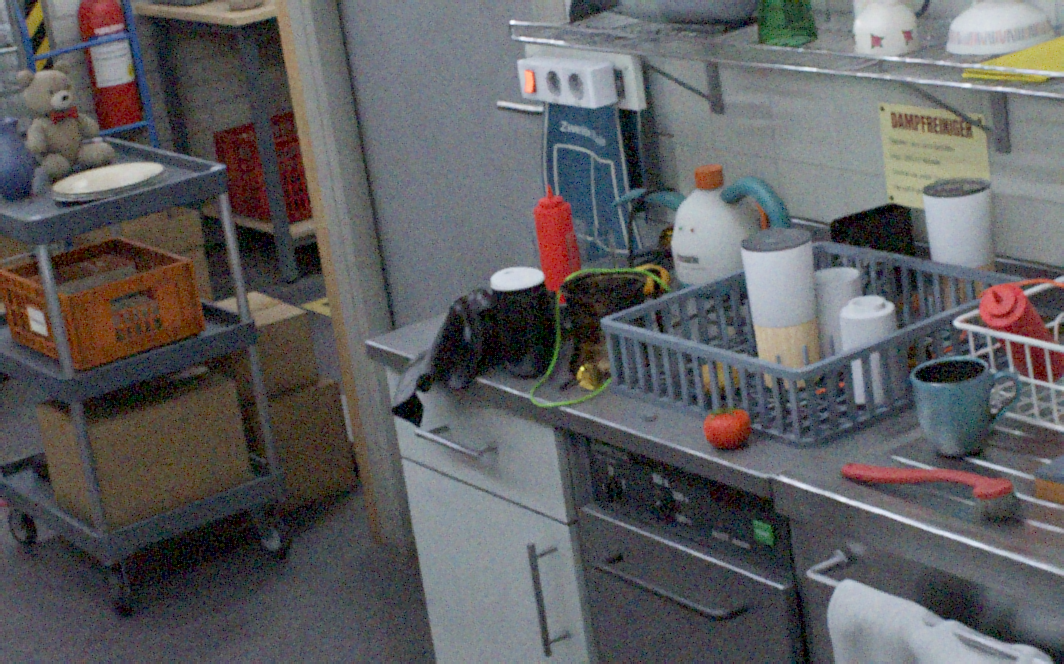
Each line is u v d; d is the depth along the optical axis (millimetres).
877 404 2743
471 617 3376
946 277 2973
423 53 4377
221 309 5003
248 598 4834
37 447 6050
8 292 5051
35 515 5053
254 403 5241
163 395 4923
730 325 3158
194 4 7402
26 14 7336
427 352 3214
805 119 3341
